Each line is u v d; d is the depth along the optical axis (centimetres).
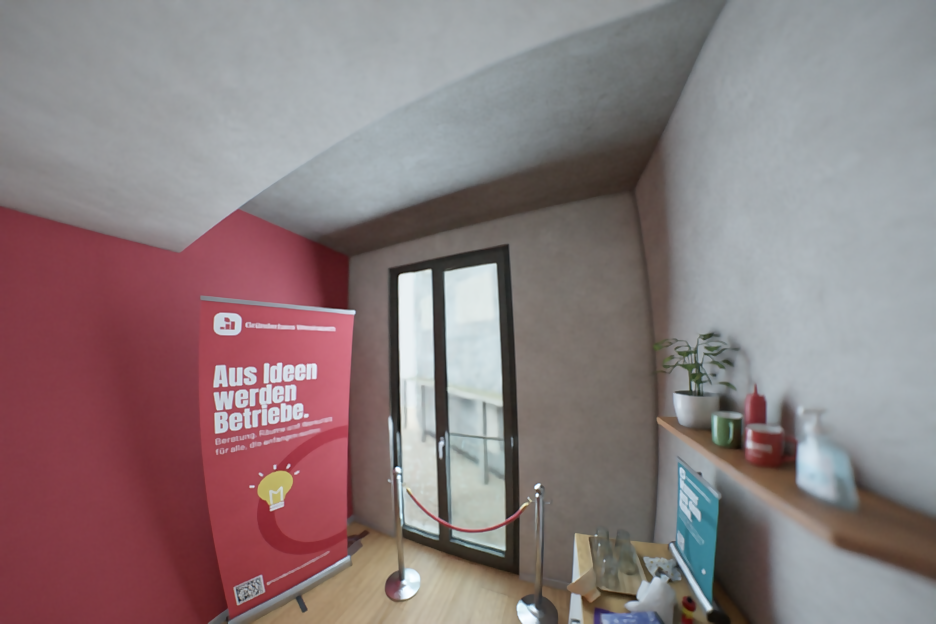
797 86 39.1
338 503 163.4
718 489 72.6
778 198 47.3
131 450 91.4
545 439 155.8
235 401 115.6
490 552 166.1
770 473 41.0
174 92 39.7
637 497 129.8
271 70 40.0
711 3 50.9
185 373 118.4
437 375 194.5
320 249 213.1
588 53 68.2
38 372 69.5
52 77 35.3
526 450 160.3
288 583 133.6
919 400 28.8
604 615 58.1
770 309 53.7
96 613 75.6
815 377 40.8
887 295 30.5
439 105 89.7
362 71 42.8
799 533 41.8
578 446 146.9
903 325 29.4
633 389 136.6
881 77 31.0
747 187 56.7
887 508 29.7
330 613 125.3
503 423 169.5
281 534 132.5
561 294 158.1
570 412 150.6
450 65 42.7
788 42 39.9
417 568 166.9
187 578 99.4
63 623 71.4
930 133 28.1
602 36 62.4
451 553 180.7
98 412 82.5
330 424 157.6
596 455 142.0
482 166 125.7
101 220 77.7
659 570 73.8
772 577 46.8
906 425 29.7
